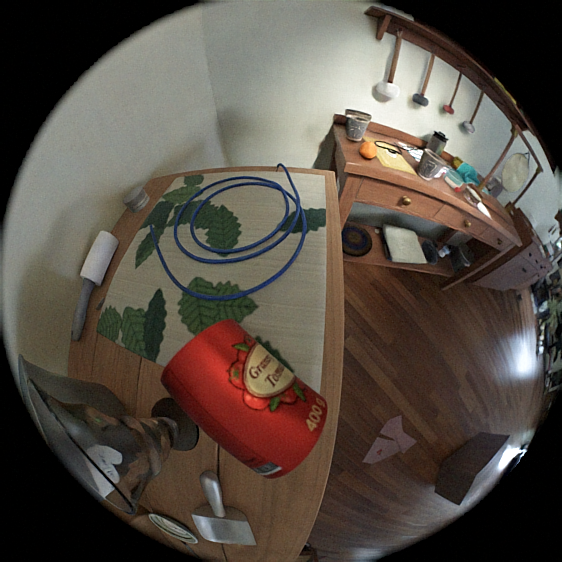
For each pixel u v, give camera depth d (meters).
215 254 0.229
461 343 0.887
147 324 0.182
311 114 0.572
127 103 0.147
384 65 0.255
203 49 0.204
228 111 0.561
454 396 0.716
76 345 0.150
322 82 0.413
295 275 0.215
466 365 0.805
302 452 0.071
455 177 0.373
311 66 0.344
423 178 0.391
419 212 0.510
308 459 0.124
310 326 0.188
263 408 0.084
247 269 0.218
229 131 0.669
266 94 0.488
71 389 0.060
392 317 1.001
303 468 0.118
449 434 0.578
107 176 0.215
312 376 0.165
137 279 0.209
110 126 0.147
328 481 0.555
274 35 0.194
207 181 0.311
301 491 0.101
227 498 0.089
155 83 0.178
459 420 0.612
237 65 0.334
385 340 0.938
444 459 0.468
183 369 0.086
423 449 0.573
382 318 0.999
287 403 0.092
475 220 0.432
